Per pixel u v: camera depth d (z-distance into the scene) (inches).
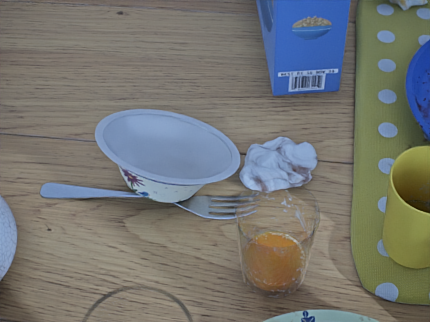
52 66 32.65
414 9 34.27
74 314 25.43
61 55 33.05
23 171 29.19
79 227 27.58
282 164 27.43
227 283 26.07
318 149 29.55
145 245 27.06
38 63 32.79
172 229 27.45
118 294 25.88
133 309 25.52
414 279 25.82
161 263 26.60
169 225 27.56
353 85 31.58
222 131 30.20
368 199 27.90
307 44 29.23
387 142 29.52
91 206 28.13
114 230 27.47
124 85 31.85
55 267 26.56
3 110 31.16
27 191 28.61
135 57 32.85
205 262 26.59
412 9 34.28
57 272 26.44
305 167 27.39
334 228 27.33
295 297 25.67
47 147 29.90
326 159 29.25
